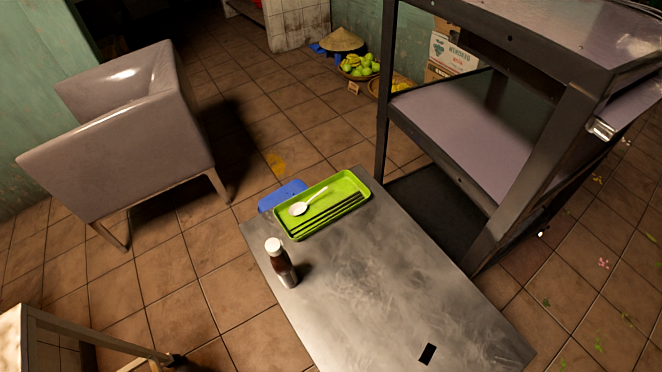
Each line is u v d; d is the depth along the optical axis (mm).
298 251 769
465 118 855
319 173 1620
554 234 1318
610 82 315
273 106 2056
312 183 1575
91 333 588
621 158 1679
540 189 496
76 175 891
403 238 788
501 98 935
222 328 1076
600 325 1003
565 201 1085
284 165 1666
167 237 1358
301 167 1653
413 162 1663
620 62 347
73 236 1349
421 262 739
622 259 1195
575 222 1357
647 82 494
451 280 702
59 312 1063
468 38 561
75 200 949
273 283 709
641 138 1829
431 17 1740
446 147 771
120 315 1081
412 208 1220
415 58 2071
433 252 756
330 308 667
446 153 745
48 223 1405
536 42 388
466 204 1225
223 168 1666
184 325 1075
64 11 1035
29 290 1121
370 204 864
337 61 2398
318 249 772
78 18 1151
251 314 1121
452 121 845
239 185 1577
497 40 452
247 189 1558
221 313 1118
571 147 416
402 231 802
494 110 887
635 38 435
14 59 1031
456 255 1071
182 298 1153
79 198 954
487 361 565
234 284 1207
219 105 2108
